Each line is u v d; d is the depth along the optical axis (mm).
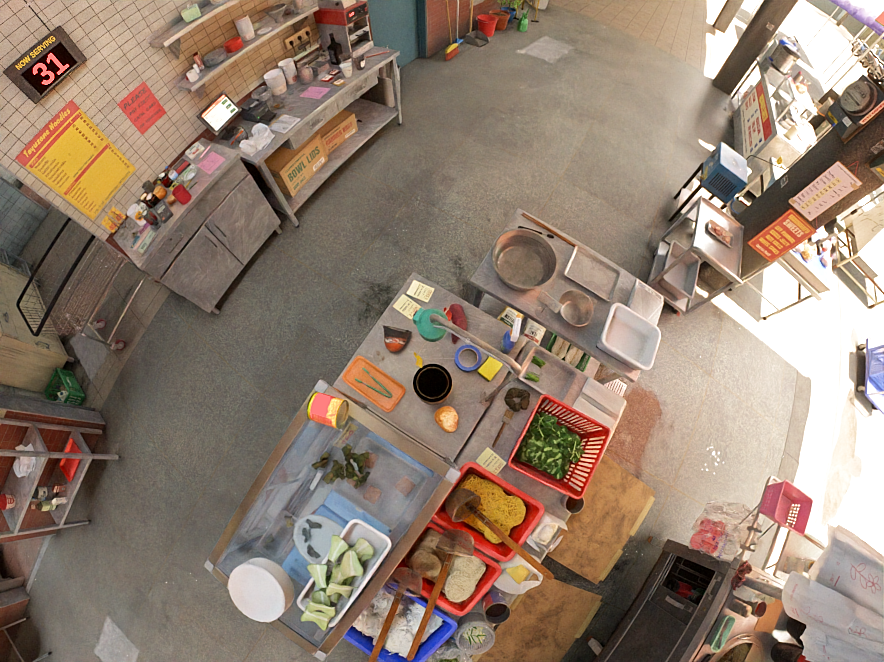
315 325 2232
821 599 474
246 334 2219
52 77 731
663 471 1877
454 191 2562
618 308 1359
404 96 3003
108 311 2312
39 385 1815
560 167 2661
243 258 2200
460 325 1425
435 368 1329
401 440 824
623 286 1490
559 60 3328
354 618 671
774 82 2365
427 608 1020
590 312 1402
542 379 1421
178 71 1303
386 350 1470
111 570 1600
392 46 2835
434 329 887
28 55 595
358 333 2211
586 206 2525
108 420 1999
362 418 842
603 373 2103
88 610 1449
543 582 1689
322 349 2180
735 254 1597
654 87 3249
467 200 2532
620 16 4130
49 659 1211
